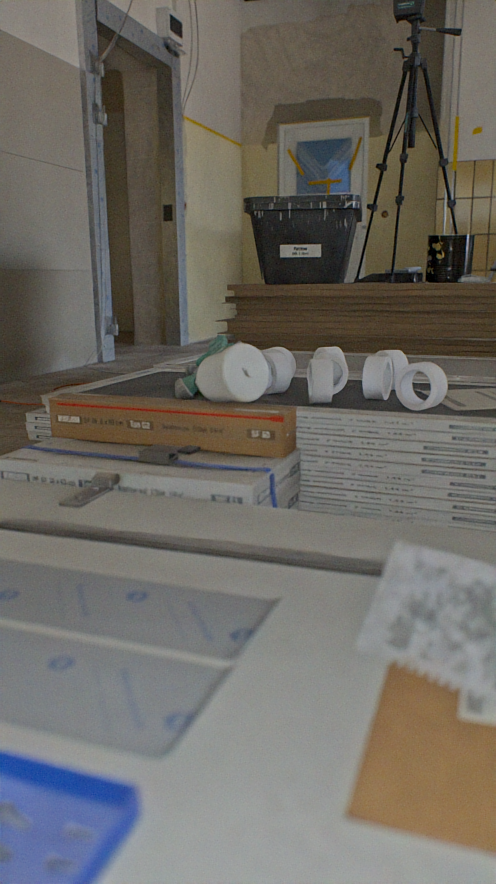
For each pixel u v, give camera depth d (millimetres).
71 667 738
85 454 1518
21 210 3809
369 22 6237
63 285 4223
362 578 954
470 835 507
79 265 4368
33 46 3807
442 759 587
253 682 709
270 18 6515
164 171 5488
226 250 6698
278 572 975
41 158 3940
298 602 884
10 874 478
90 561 1018
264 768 584
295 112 6624
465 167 5717
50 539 1106
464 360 2515
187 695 687
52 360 4171
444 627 715
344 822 526
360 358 2608
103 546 1075
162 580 952
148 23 4992
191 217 5900
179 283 5670
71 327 4333
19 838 509
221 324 6711
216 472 1385
